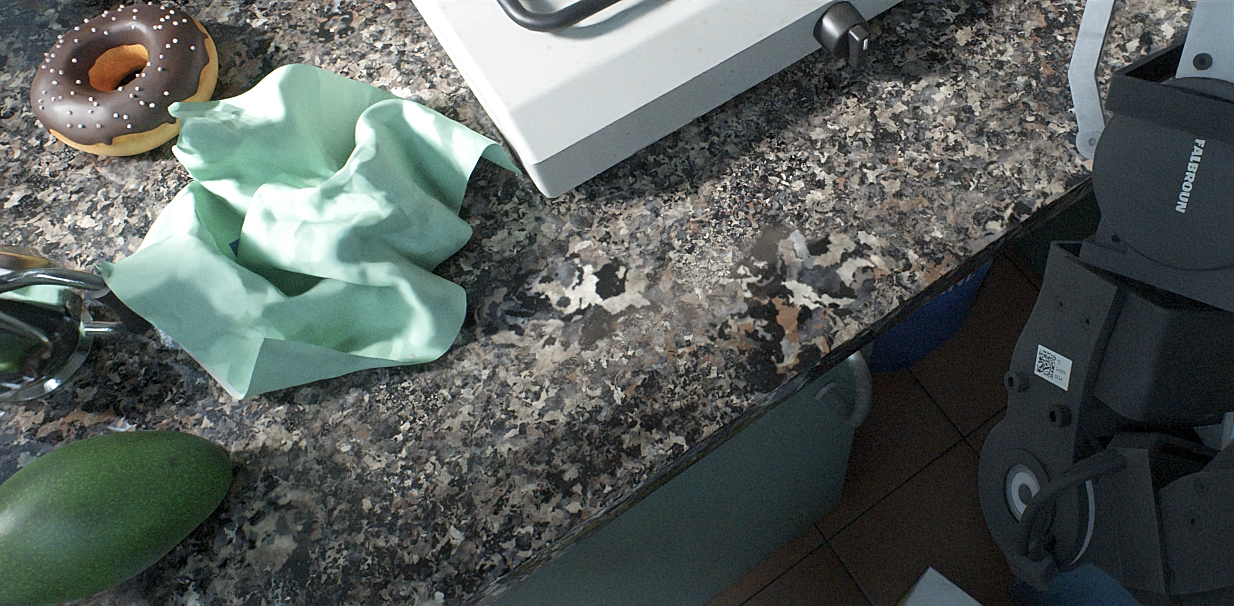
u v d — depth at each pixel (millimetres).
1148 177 314
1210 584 294
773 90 579
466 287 516
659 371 492
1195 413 335
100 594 439
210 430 478
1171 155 309
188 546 449
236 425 479
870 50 594
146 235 496
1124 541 321
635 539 705
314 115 525
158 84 538
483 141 506
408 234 490
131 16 558
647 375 491
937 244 527
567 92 500
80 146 539
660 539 752
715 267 521
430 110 518
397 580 442
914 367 1432
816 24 554
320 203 477
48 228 536
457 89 581
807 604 1271
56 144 565
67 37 554
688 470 652
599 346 499
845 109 572
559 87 499
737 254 524
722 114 571
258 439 475
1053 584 1010
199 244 453
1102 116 334
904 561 1297
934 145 559
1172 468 360
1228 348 332
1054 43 595
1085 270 336
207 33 575
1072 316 342
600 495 461
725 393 486
